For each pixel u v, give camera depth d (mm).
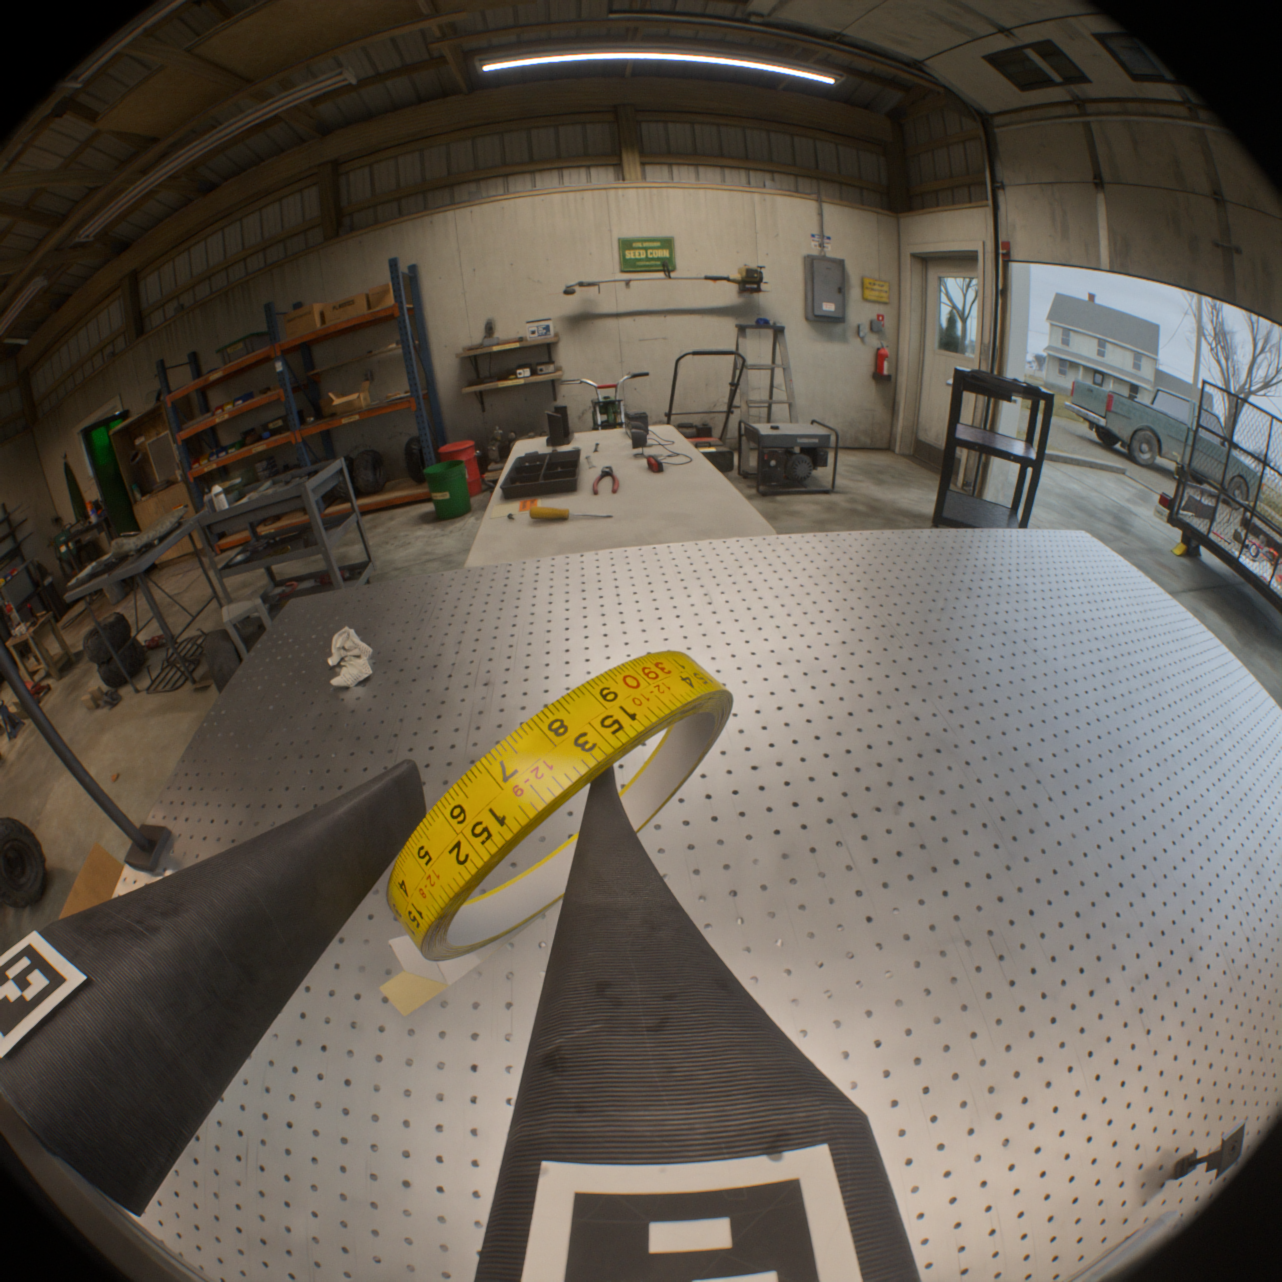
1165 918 219
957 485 3384
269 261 2701
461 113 2104
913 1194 138
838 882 352
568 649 635
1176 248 618
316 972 303
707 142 2586
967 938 286
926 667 549
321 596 837
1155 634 544
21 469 2463
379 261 2862
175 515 1756
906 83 1662
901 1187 146
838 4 665
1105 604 629
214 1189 113
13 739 1635
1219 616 1719
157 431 3105
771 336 3610
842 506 3017
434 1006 291
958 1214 110
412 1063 260
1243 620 1641
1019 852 333
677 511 1081
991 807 378
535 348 3546
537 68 1960
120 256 1868
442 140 2340
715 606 691
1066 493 3499
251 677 644
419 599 781
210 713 579
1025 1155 126
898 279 3222
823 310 3359
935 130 1874
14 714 1777
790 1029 264
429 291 3113
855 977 286
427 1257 124
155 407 2795
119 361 2599
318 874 57
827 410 4045
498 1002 296
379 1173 175
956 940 288
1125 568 737
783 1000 282
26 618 2832
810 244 3071
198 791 458
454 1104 229
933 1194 133
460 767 486
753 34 1247
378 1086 237
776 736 488
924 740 458
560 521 1084
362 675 605
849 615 650
